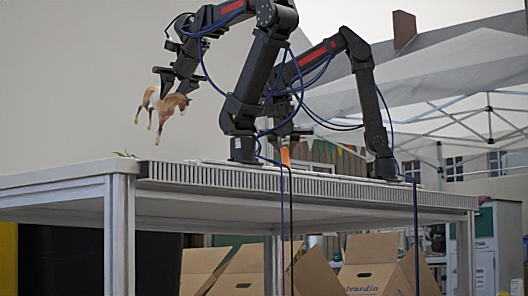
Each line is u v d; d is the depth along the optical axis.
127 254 1.807
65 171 1.931
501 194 9.658
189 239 13.434
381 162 2.497
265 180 2.064
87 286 3.138
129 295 1.791
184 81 2.384
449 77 6.866
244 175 2.013
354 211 2.345
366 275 11.057
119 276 1.780
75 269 3.114
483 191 9.847
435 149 10.274
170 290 3.371
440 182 10.183
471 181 9.920
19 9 2.756
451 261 6.170
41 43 2.800
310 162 11.096
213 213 2.863
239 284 3.768
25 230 3.123
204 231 3.104
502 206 6.032
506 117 9.484
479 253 6.015
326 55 2.564
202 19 2.238
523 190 9.461
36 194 2.040
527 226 9.367
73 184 1.921
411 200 2.472
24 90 2.732
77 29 2.907
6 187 2.103
